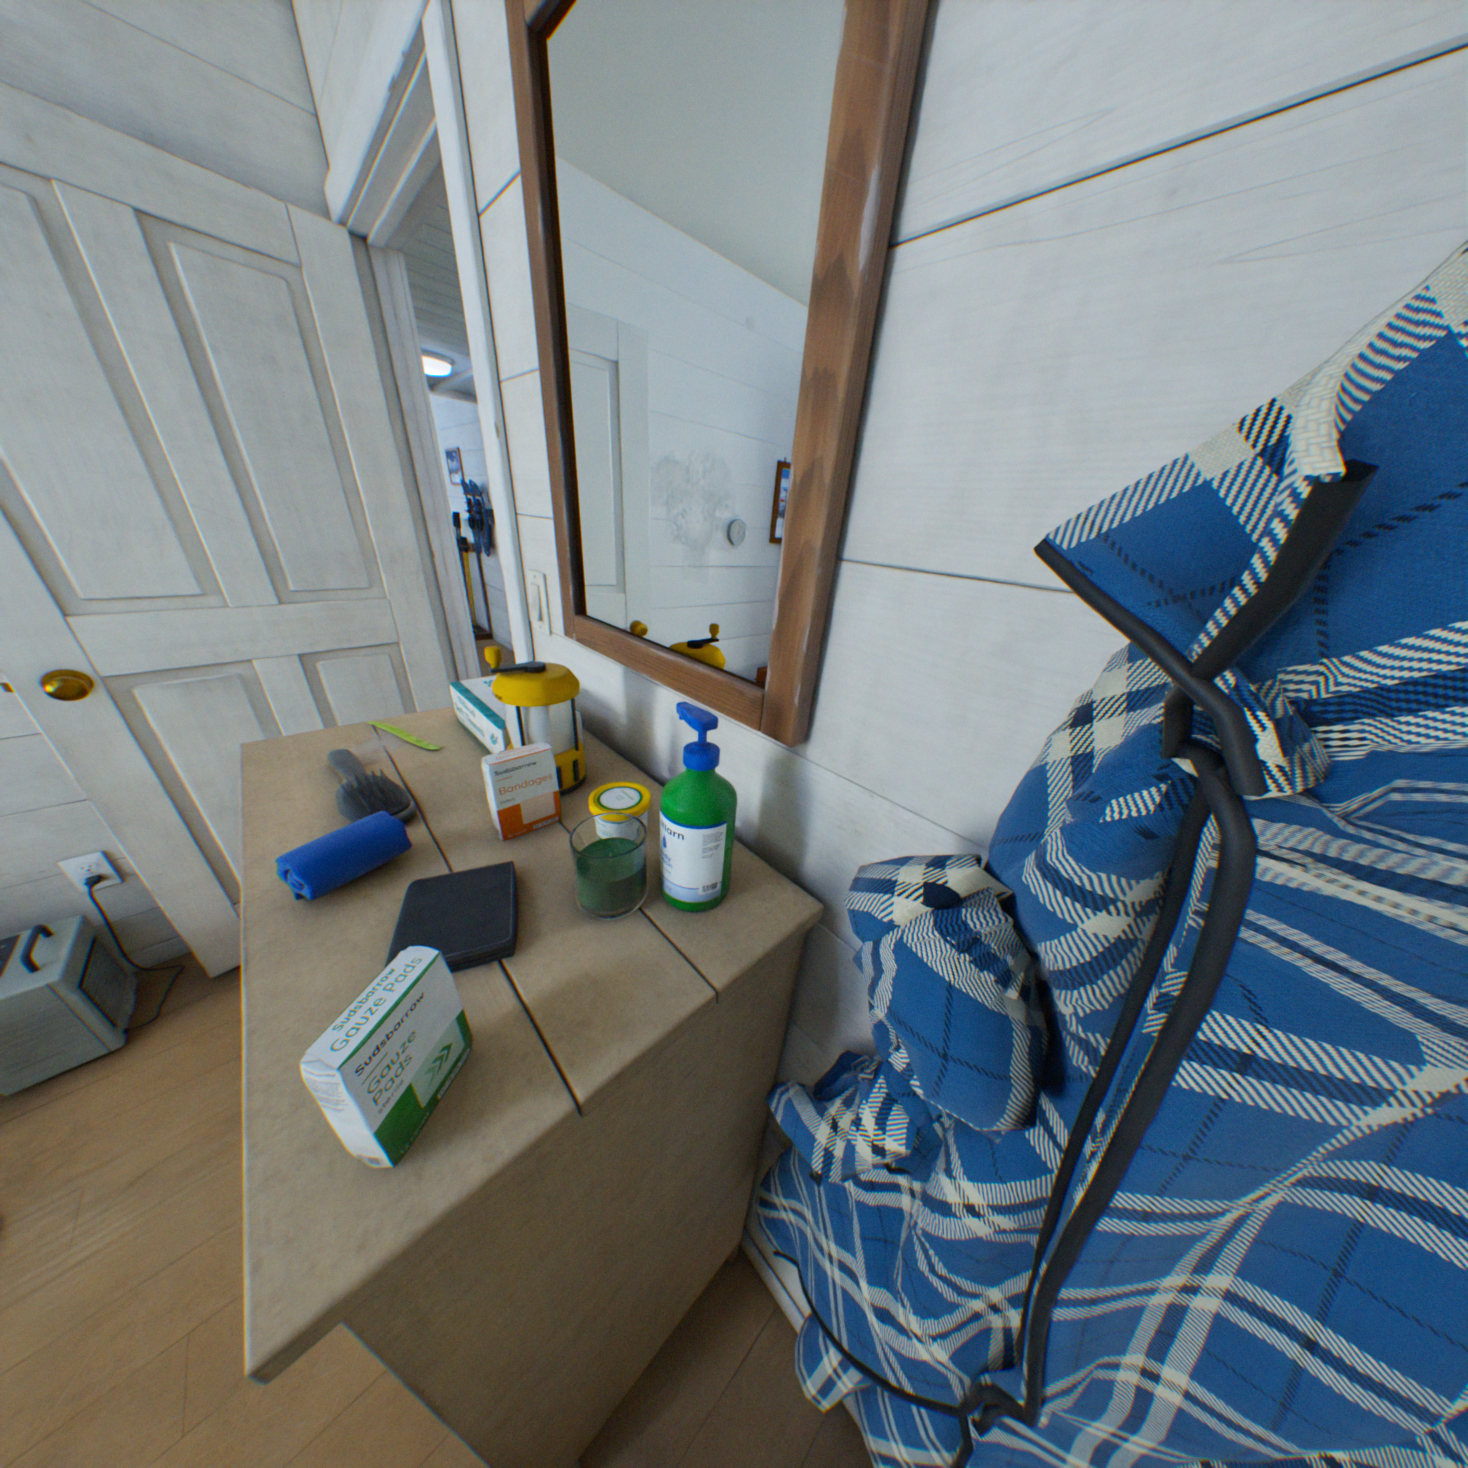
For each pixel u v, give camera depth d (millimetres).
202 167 901
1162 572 132
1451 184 164
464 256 672
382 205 979
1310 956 117
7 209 776
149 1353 775
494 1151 270
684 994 368
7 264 791
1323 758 114
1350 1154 167
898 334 305
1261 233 195
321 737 690
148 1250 876
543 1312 406
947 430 299
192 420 991
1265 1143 141
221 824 1251
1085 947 180
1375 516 99
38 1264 850
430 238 1395
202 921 1285
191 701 1131
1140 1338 232
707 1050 439
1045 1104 257
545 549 770
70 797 1150
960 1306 331
